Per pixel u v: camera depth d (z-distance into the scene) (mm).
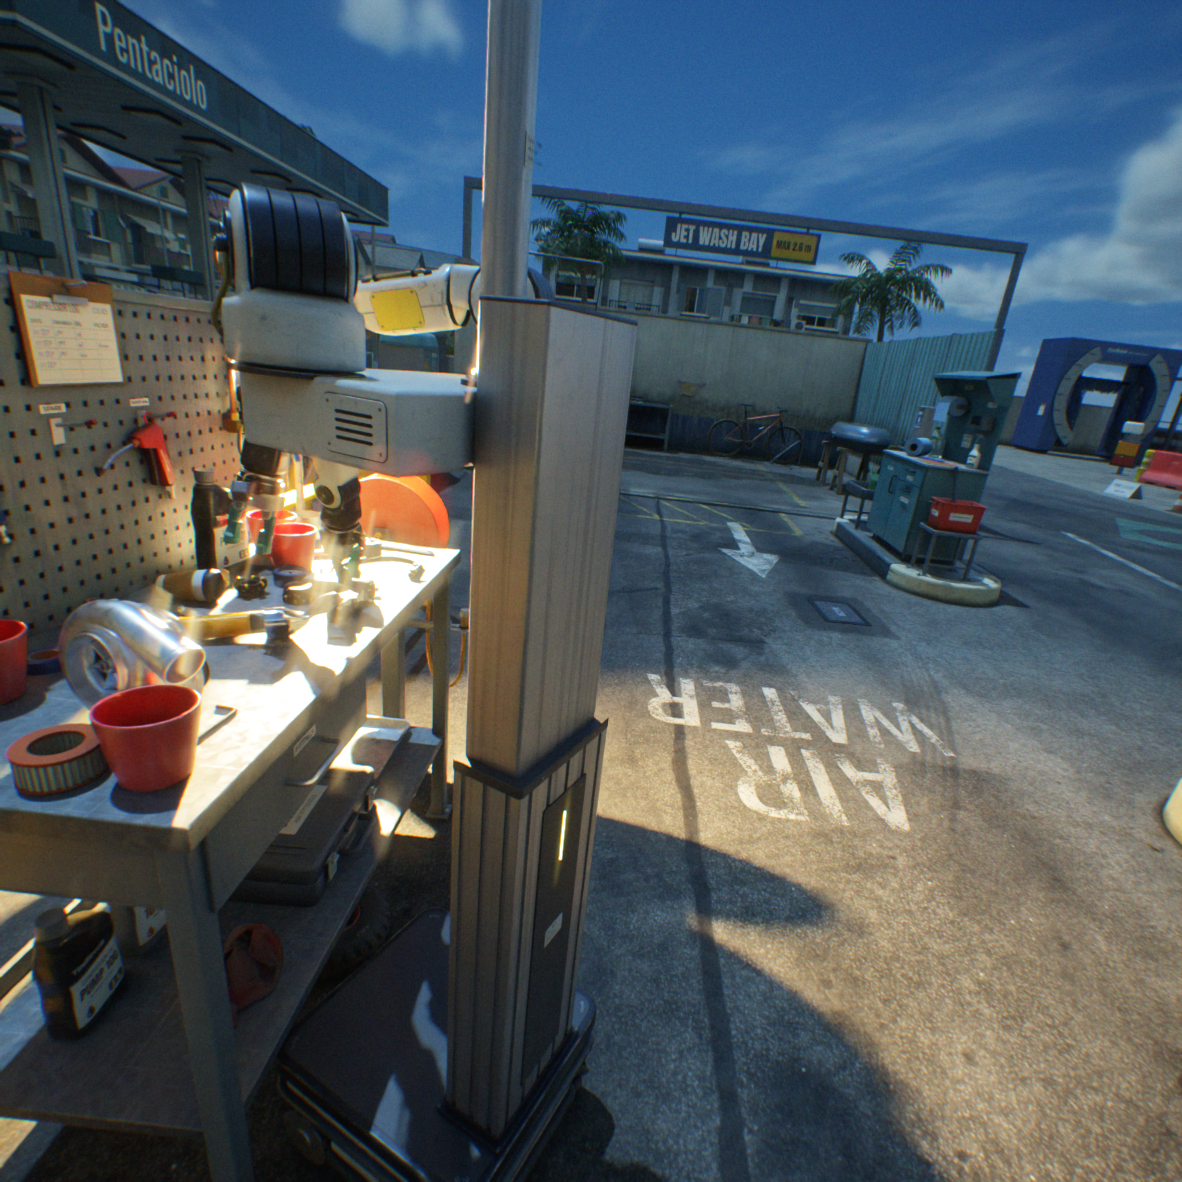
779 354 11746
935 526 4927
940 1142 1338
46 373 1055
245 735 907
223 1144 954
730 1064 1441
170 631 840
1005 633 4408
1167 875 2217
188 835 735
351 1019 1184
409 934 1366
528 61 654
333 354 637
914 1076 1462
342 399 618
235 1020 1088
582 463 745
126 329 1221
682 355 11813
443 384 728
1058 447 26578
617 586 4423
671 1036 1486
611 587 4389
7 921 1571
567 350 662
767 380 11907
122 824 731
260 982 1155
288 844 1353
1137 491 13118
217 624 1140
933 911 1940
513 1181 1109
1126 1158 1350
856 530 6327
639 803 2263
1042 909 1999
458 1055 1006
